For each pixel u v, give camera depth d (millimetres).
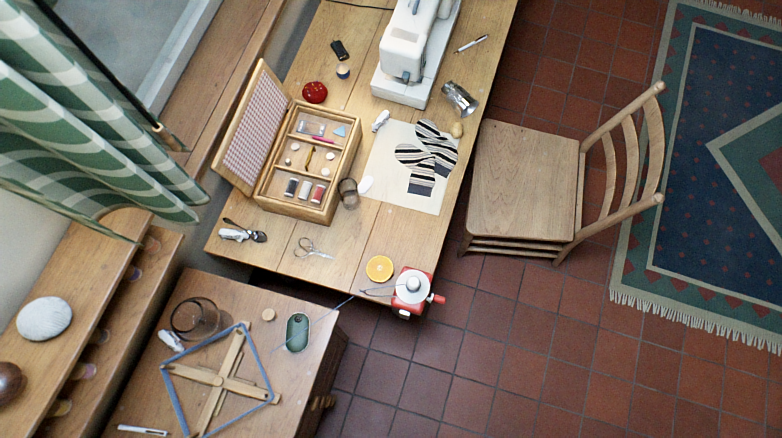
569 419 2216
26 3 690
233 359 1456
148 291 1198
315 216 1556
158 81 1416
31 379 975
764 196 2614
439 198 1695
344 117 1641
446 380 2229
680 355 2336
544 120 2671
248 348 1508
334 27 1880
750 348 2369
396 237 1643
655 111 1702
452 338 2286
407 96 1731
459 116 1799
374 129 1734
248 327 1487
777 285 2469
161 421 1434
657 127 1687
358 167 1711
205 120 1469
